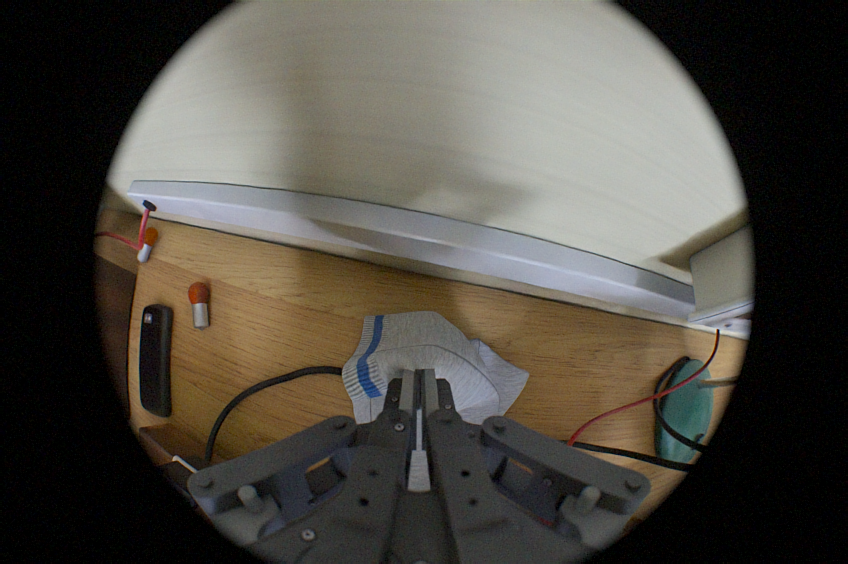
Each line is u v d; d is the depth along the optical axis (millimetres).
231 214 138
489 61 52
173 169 119
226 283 206
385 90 67
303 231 144
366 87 66
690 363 189
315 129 86
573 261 126
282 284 210
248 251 218
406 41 50
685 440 94
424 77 61
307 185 125
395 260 210
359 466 52
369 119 79
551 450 60
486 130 75
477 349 176
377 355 131
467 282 226
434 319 181
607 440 177
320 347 195
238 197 128
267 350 191
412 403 91
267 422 171
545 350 204
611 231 107
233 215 140
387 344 163
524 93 59
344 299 209
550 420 184
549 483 52
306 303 206
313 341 197
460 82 60
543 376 197
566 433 180
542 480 55
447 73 58
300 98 72
